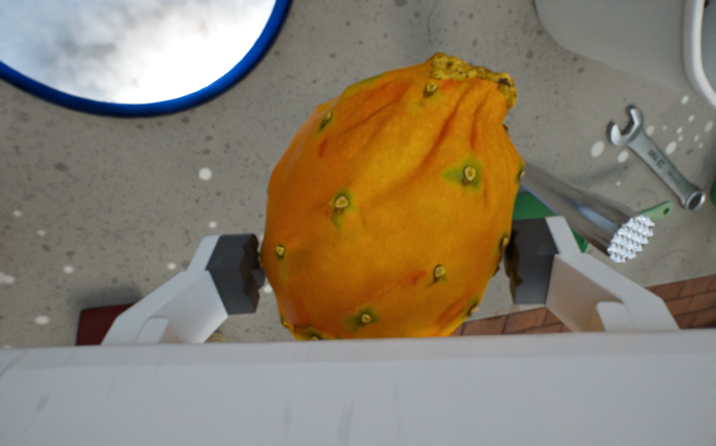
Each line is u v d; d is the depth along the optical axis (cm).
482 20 40.4
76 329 40.9
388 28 37.9
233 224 41.4
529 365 8.2
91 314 39.7
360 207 10.6
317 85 38.1
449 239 10.9
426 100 10.8
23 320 38.9
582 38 38.2
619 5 32.2
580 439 7.1
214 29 30.9
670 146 56.6
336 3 35.6
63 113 32.7
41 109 32.2
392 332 11.9
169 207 38.6
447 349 8.7
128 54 29.9
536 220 12.6
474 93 10.8
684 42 28.5
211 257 12.9
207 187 39.0
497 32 41.4
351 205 10.6
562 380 7.9
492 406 7.7
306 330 12.4
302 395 8.2
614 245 24.9
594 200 26.3
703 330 8.5
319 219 11.0
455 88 10.8
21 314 38.6
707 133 57.9
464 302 11.9
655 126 54.1
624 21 32.5
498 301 59.3
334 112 11.6
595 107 49.5
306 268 11.5
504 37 41.9
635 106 51.5
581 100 48.4
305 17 35.3
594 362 8.1
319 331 12.2
